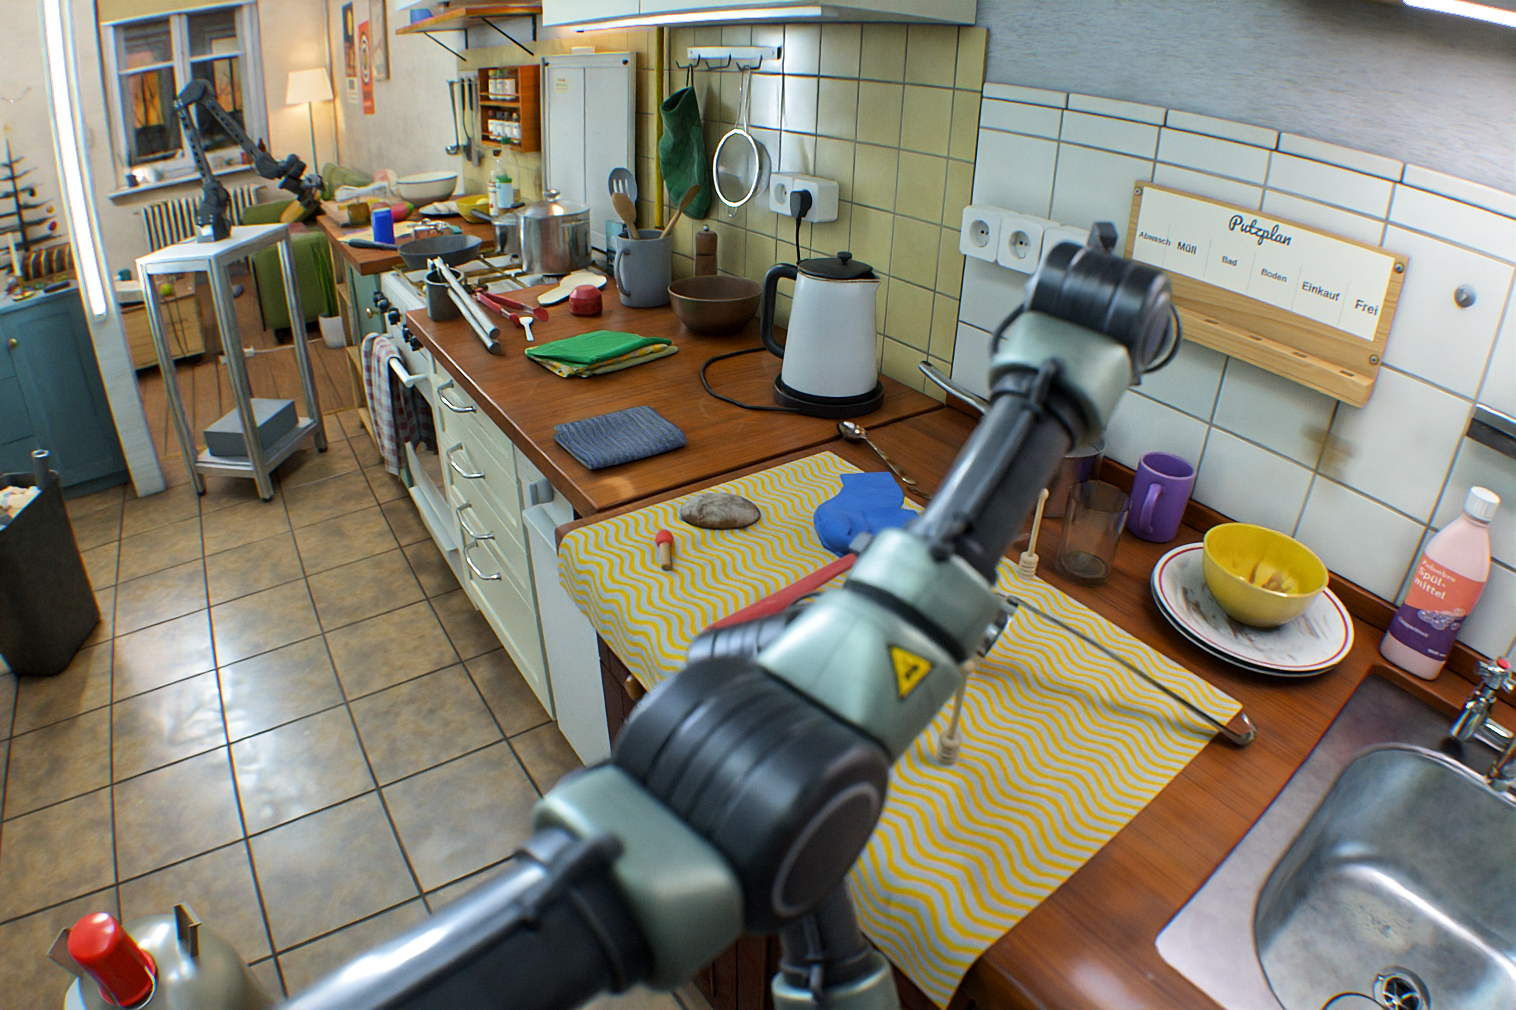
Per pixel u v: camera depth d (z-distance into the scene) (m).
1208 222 0.892
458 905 0.273
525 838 1.625
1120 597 0.894
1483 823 0.636
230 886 1.407
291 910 1.388
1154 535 0.990
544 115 2.295
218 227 2.459
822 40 1.338
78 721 1.721
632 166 1.937
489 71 2.490
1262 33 0.771
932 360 1.359
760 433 1.228
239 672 1.973
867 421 1.281
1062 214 1.071
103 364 2.463
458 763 1.791
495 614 1.949
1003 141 1.111
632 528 0.984
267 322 4.163
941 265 1.282
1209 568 0.827
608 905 0.278
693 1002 1.328
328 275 4.042
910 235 1.317
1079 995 0.484
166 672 1.934
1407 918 0.673
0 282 4.538
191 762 1.677
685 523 0.999
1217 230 0.886
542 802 0.315
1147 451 1.068
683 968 0.286
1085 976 0.497
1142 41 0.896
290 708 1.882
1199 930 0.537
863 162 1.353
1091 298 0.449
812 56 1.371
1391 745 0.695
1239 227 0.861
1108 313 0.448
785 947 0.466
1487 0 0.421
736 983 1.078
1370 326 0.765
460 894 1.485
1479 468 0.704
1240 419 0.940
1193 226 0.910
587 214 2.019
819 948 0.449
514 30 2.420
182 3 4.641
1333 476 0.855
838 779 0.321
